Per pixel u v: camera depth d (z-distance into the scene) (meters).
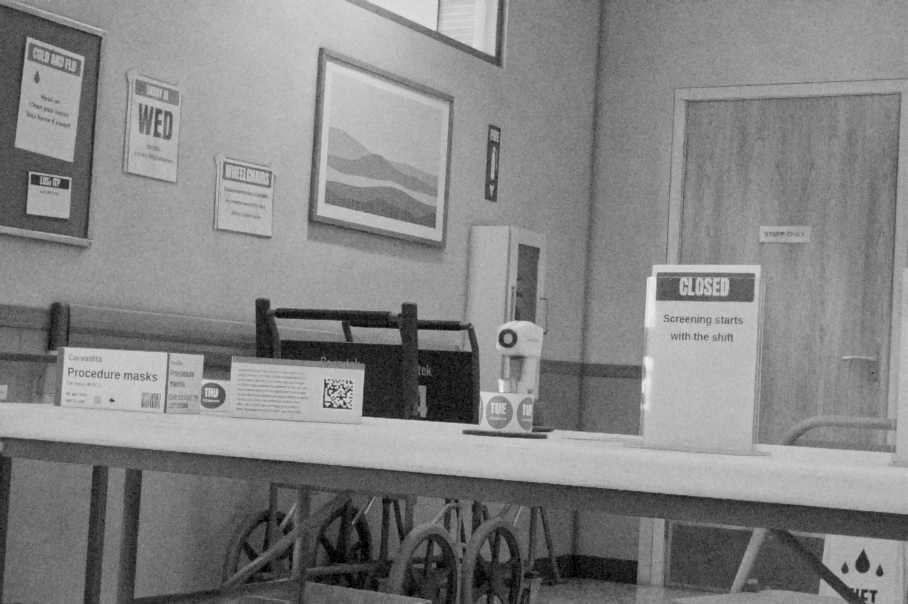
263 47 5.230
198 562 4.998
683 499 1.837
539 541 7.048
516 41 6.757
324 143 5.525
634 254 7.310
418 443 1.965
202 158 4.972
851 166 6.881
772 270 7.013
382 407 4.916
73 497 4.510
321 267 5.547
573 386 7.311
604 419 7.318
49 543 4.432
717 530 7.043
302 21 5.415
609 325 7.342
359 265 5.753
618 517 7.250
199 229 4.967
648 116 7.327
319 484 2.073
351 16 5.672
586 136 7.374
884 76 6.825
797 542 2.115
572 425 7.312
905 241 6.732
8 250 4.276
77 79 4.462
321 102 5.488
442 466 1.947
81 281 4.520
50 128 4.380
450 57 6.281
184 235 4.906
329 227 5.583
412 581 4.882
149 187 4.761
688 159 7.236
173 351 4.815
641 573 7.180
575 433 2.534
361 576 5.655
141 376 2.326
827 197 6.920
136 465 2.218
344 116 5.628
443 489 1.986
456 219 6.352
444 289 6.282
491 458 1.915
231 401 2.295
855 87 6.881
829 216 6.910
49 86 4.370
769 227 7.030
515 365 2.484
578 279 7.335
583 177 7.357
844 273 6.861
